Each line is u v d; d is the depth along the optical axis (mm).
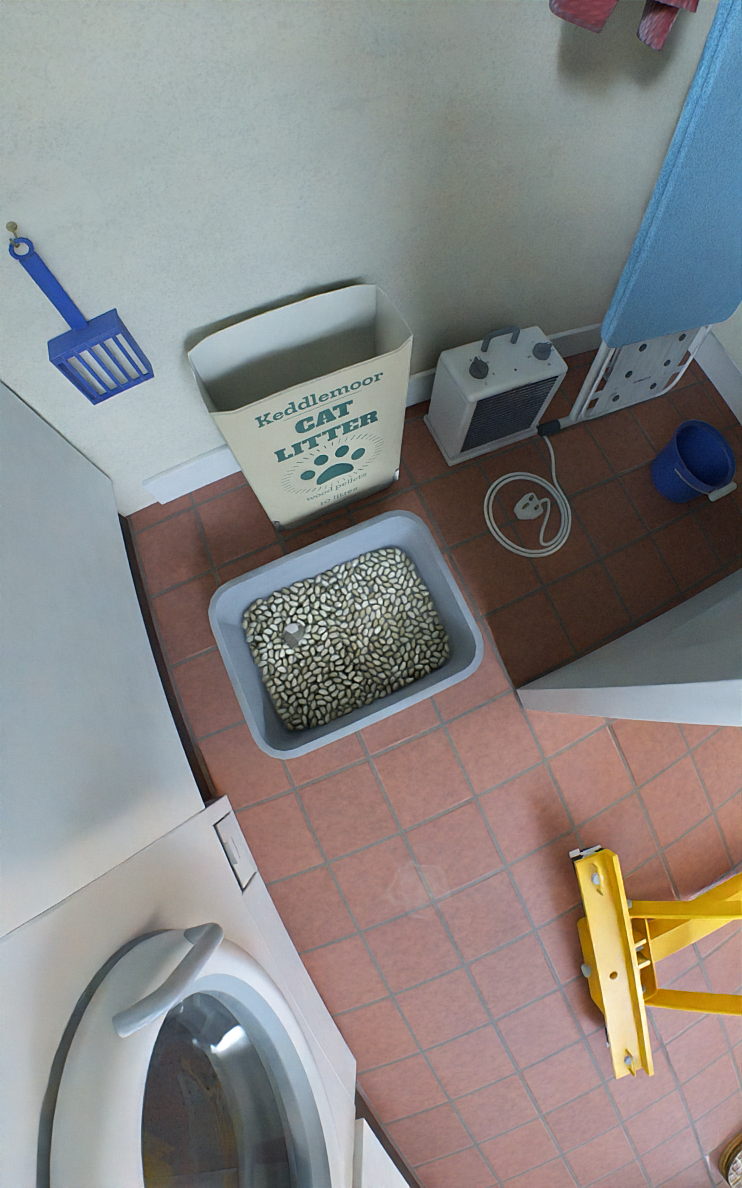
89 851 328
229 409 667
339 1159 302
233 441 554
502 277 695
